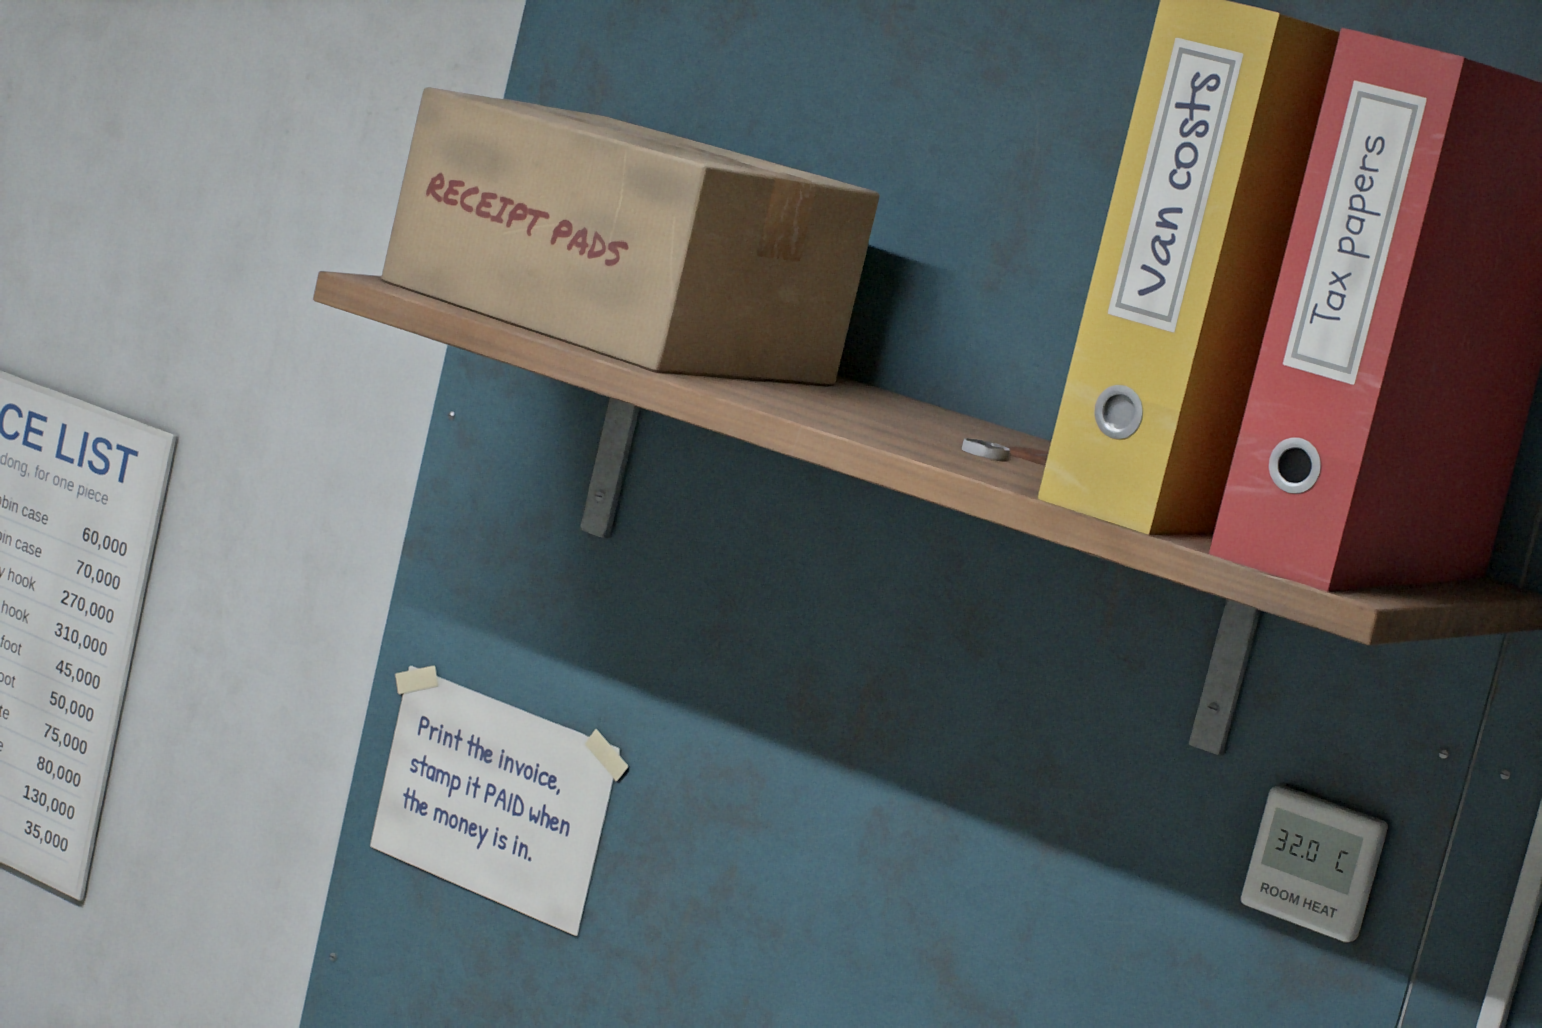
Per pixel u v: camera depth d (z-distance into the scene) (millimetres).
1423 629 2051
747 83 2559
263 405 2814
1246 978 2346
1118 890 2398
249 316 2822
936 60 2473
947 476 2134
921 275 2480
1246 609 2337
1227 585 2034
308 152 2788
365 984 2756
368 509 2755
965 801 2463
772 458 2548
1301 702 2324
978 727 2457
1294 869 2307
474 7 2697
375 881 2750
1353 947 2304
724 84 2570
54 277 2941
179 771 2865
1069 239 2417
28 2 2959
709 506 2578
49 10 2945
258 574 2817
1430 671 2275
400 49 2737
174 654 2867
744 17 2560
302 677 2793
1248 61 2030
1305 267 2010
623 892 2621
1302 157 2098
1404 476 2063
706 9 2578
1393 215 1982
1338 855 2290
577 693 2643
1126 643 2395
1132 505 2072
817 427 2194
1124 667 2395
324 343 2779
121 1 2899
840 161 2516
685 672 2590
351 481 2764
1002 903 2447
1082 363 2089
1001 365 2446
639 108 2611
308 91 2788
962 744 2464
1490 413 2163
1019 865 2440
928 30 2476
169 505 2869
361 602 2759
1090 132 2408
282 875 2805
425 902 2723
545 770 2656
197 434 2852
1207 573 2041
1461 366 2094
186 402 2859
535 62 2663
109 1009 2911
